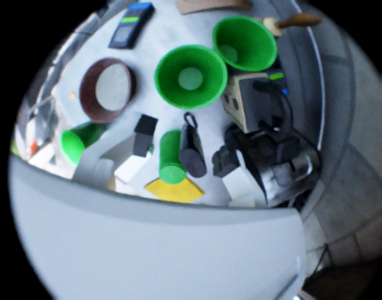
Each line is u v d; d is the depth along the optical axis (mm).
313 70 126
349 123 129
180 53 95
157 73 99
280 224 57
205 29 112
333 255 239
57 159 921
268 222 51
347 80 70
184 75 173
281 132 95
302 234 72
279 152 141
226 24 67
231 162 73
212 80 144
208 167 343
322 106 168
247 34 87
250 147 195
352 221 163
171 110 223
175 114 231
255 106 127
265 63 101
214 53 91
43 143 524
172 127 250
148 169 318
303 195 210
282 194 161
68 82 90
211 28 110
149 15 61
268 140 192
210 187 403
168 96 128
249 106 126
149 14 58
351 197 173
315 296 114
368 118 64
